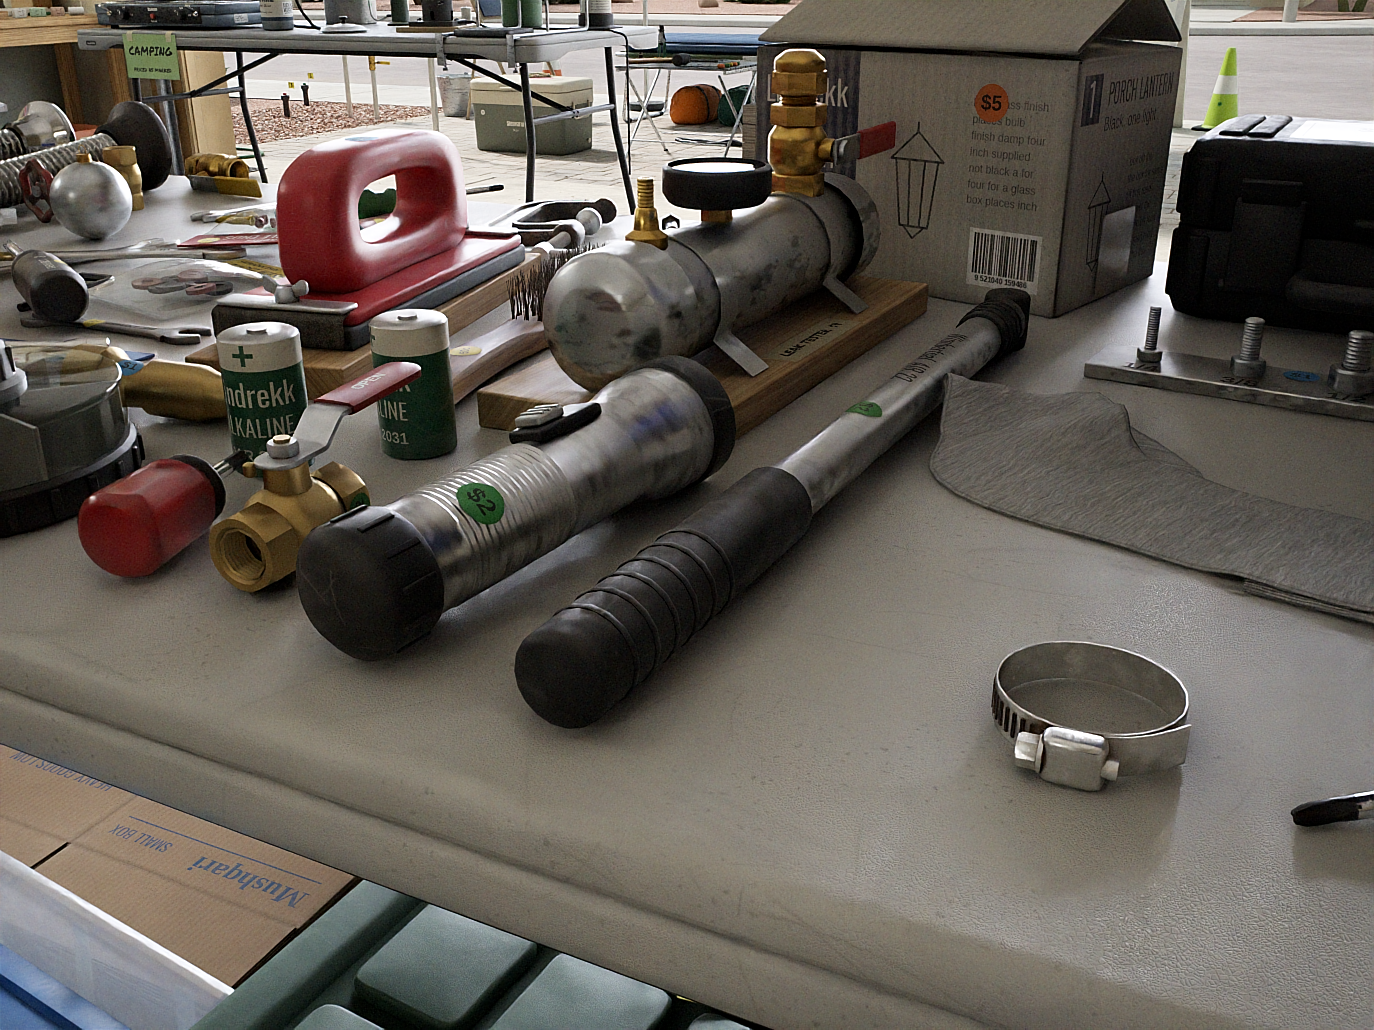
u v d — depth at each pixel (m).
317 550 0.389
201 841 1.461
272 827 0.376
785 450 0.574
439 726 0.370
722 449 0.516
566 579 0.457
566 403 0.580
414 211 0.787
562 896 0.331
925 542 0.483
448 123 8.101
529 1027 0.640
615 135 4.201
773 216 0.679
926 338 0.741
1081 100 0.730
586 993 0.658
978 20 0.778
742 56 7.451
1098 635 0.416
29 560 0.474
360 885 0.744
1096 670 0.388
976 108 0.767
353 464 0.562
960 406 0.583
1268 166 0.724
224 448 0.582
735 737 0.363
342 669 0.400
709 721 0.371
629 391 0.496
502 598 0.443
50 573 0.464
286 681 0.393
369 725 0.370
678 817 0.330
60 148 1.162
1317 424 0.601
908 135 0.803
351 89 10.263
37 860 1.430
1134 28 0.825
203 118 5.741
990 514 0.507
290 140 7.375
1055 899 0.300
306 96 9.149
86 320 0.775
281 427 0.540
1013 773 0.346
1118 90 0.764
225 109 5.844
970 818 0.328
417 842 0.351
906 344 0.730
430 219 0.779
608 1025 0.639
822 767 0.350
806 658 0.404
